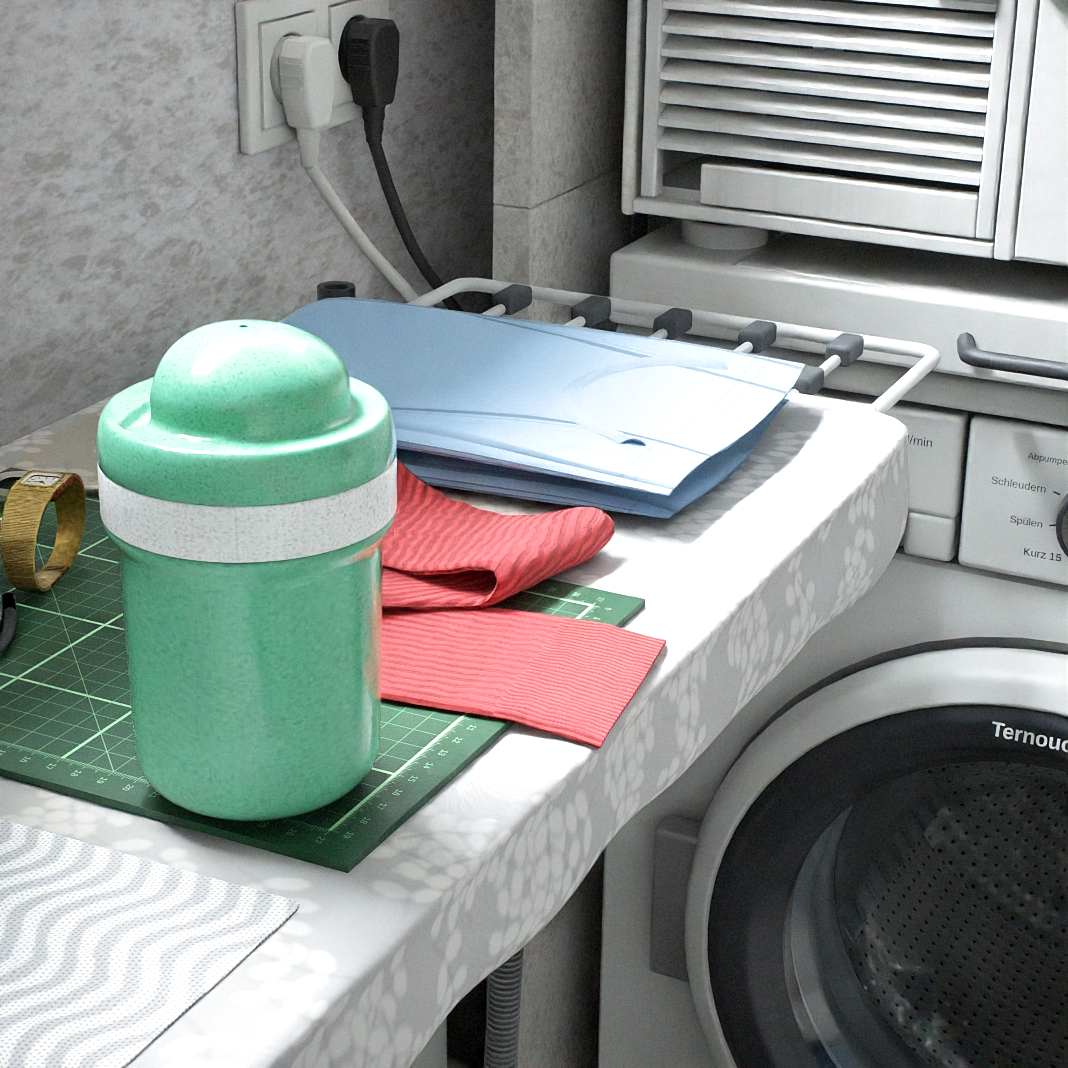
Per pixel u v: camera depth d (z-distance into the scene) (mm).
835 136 1240
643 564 868
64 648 780
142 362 1128
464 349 1036
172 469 607
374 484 630
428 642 781
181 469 607
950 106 1204
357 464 621
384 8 1269
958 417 1265
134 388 656
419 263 1311
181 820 669
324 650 639
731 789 1379
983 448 1262
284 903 628
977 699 1277
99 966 598
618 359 1022
